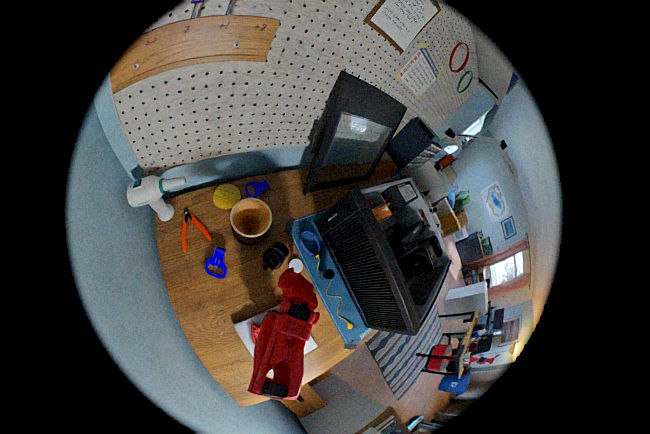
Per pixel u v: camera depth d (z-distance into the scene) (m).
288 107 0.295
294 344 0.161
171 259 0.270
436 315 1.599
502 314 1.110
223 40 0.073
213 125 0.240
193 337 0.209
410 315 0.249
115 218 0.119
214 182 0.432
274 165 0.521
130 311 0.084
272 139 0.371
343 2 0.068
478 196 2.283
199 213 0.354
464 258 2.605
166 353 0.109
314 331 0.342
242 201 0.327
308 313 0.202
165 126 0.164
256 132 0.323
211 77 0.145
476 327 0.798
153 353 0.075
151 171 0.215
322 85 0.266
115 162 0.113
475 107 0.551
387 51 0.189
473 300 1.252
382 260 0.292
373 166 0.648
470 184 2.423
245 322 0.279
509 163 0.280
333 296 0.405
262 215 0.362
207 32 0.050
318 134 0.352
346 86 0.277
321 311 0.377
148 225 0.266
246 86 0.200
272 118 0.306
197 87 0.146
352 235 0.362
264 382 0.103
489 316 1.418
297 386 0.109
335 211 0.384
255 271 0.360
